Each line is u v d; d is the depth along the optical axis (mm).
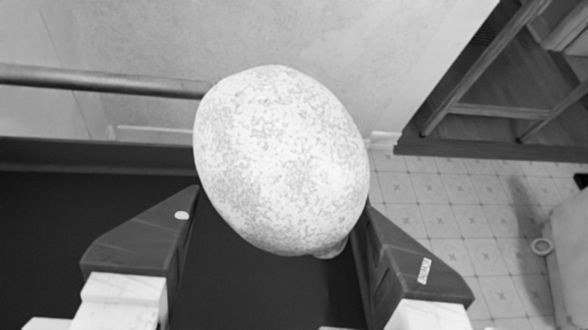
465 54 2163
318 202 142
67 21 878
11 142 338
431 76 1295
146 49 1024
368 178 161
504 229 1535
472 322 1284
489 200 1602
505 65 2195
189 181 399
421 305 128
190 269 350
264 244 157
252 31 1008
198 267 353
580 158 1881
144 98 1182
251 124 140
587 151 1924
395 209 1464
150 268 116
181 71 1103
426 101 1860
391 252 146
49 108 789
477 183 1639
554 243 1413
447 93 1932
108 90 379
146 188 384
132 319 111
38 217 345
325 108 149
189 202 157
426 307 128
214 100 151
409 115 1473
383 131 1549
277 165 138
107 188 374
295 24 1003
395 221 1434
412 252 149
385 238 155
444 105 1548
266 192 140
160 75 1108
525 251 1499
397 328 129
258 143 139
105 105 1192
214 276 352
